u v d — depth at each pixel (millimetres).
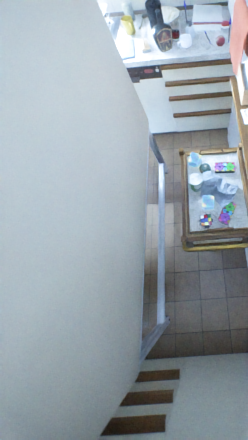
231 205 1068
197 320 1429
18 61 366
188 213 1059
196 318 1434
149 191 1878
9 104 340
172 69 1390
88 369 478
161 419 714
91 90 616
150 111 1747
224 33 1371
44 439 346
